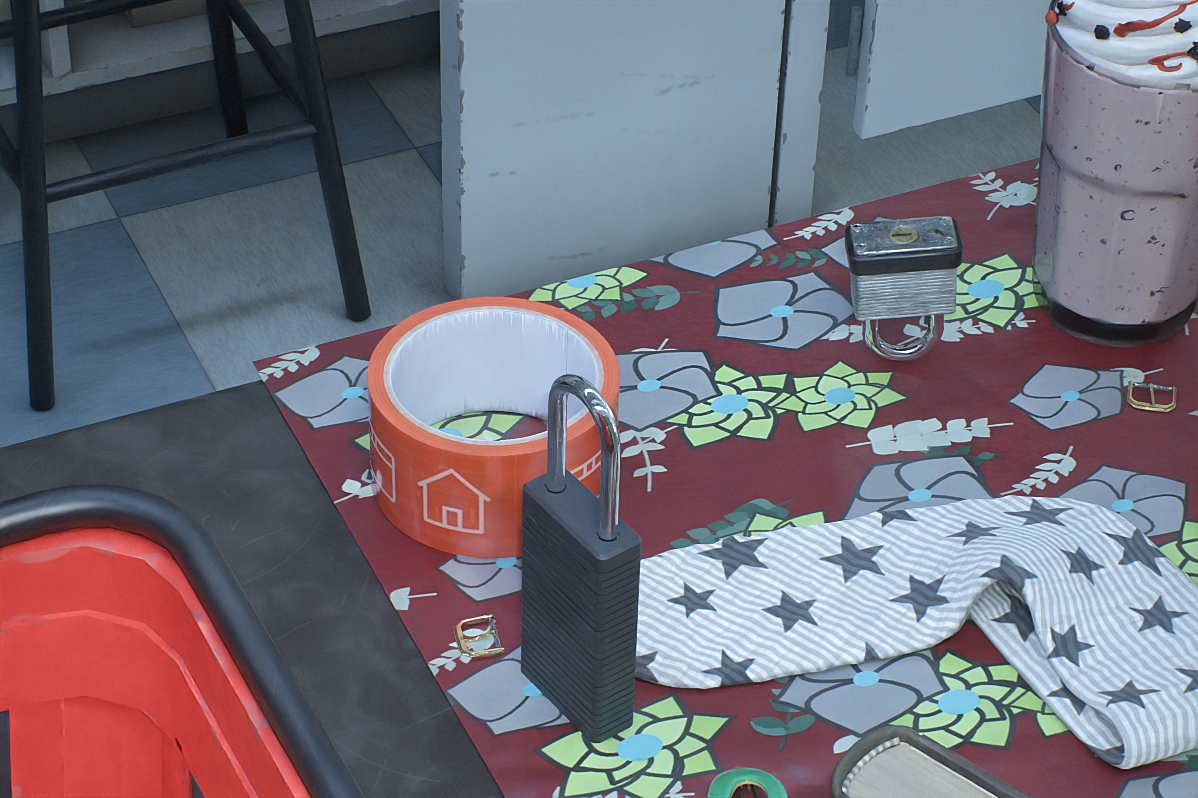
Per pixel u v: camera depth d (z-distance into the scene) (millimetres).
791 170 2623
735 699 988
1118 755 963
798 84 2562
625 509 1064
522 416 1104
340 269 2505
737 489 1074
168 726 722
